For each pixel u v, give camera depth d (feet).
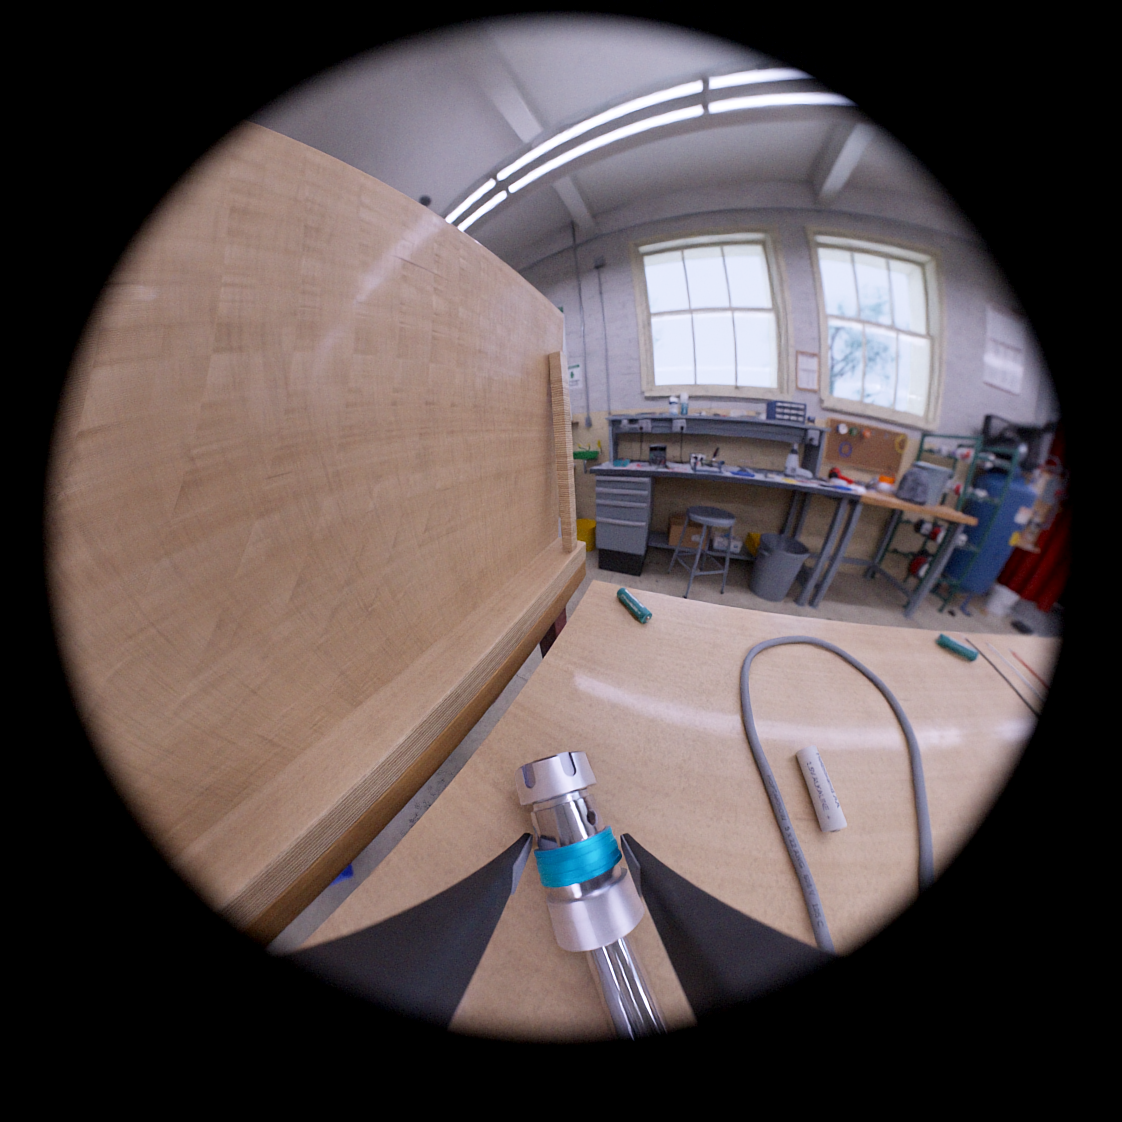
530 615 0.665
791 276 1.999
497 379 0.507
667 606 0.713
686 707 0.377
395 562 0.384
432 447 0.407
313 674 0.225
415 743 0.288
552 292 5.123
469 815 0.201
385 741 0.252
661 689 0.436
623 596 0.742
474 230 2.495
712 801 0.183
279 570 0.186
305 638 0.221
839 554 2.602
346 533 0.284
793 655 0.399
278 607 0.183
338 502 0.263
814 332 2.393
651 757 0.293
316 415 0.198
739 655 0.465
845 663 0.296
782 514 4.622
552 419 0.809
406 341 0.276
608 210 2.988
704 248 2.836
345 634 0.291
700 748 0.283
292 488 0.193
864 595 2.793
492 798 0.237
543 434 0.780
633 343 4.935
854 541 3.456
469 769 0.285
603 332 5.148
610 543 5.338
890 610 2.048
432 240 0.203
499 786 0.260
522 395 0.616
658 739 0.325
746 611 0.609
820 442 2.999
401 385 0.304
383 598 0.366
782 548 4.013
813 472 3.355
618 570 5.751
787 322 2.657
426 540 0.447
